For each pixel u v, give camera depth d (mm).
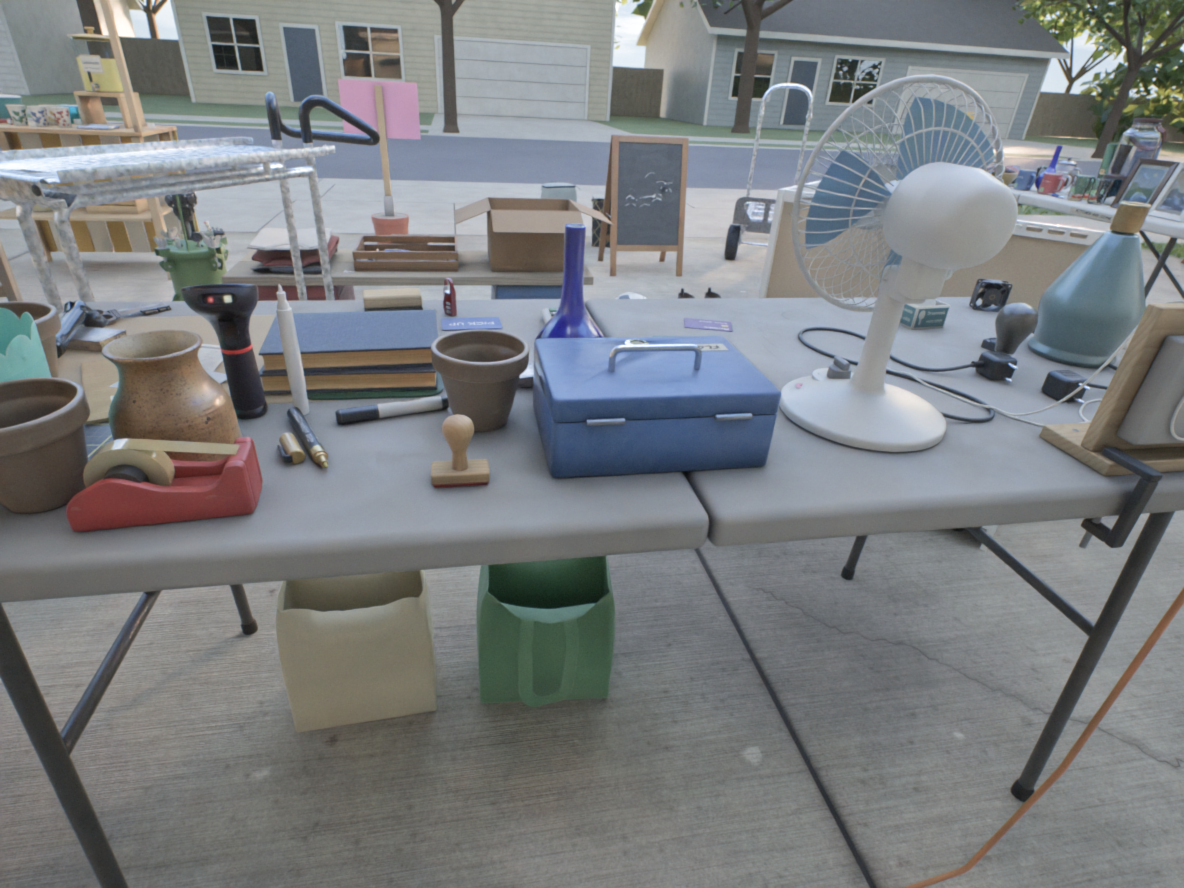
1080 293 1039
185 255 2929
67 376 856
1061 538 1919
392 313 946
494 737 1248
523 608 1210
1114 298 1017
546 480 690
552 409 657
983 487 721
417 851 1058
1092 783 1224
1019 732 1316
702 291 4086
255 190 6585
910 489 710
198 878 1008
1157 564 1831
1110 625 1007
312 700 1208
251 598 1543
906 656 1482
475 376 713
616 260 4699
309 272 2451
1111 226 1026
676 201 4232
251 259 2599
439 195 6867
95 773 1147
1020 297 1574
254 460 629
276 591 1567
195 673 1345
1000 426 861
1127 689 1428
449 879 1024
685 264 4694
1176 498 758
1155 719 1361
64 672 1332
